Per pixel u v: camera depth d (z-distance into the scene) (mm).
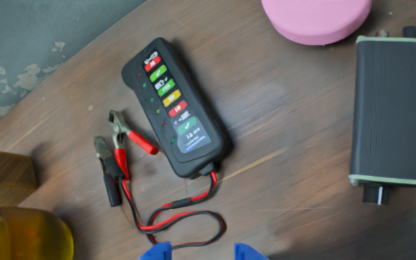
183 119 273
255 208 255
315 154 243
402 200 211
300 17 223
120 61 344
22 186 343
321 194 236
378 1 242
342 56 248
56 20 324
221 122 281
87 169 335
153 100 290
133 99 326
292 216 242
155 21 334
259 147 263
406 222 207
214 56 296
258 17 285
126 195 277
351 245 220
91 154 336
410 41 188
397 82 188
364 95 196
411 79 185
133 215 284
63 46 362
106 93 343
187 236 274
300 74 260
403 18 231
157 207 291
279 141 257
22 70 367
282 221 244
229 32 294
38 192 363
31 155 380
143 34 338
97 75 355
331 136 241
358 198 224
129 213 303
